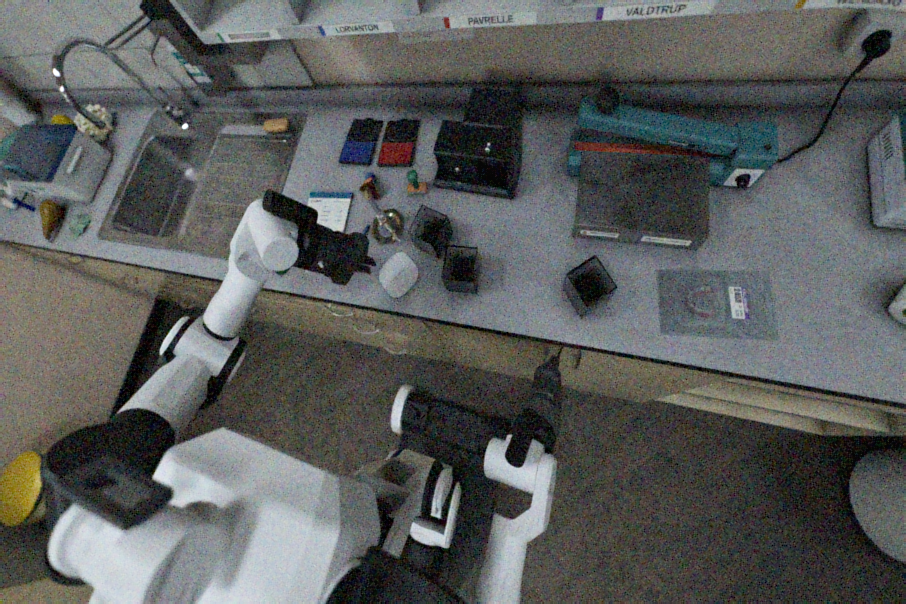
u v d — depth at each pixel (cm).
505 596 53.5
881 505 116.9
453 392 172.9
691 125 74.0
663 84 86.4
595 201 81.6
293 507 35.8
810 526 130.3
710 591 131.4
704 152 79.0
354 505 41.0
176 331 63.9
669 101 88.9
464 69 97.1
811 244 74.6
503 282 87.5
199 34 70.3
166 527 26.8
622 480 147.2
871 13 63.8
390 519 72.5
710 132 73.5
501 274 88.2
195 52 95.5
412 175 93.6
